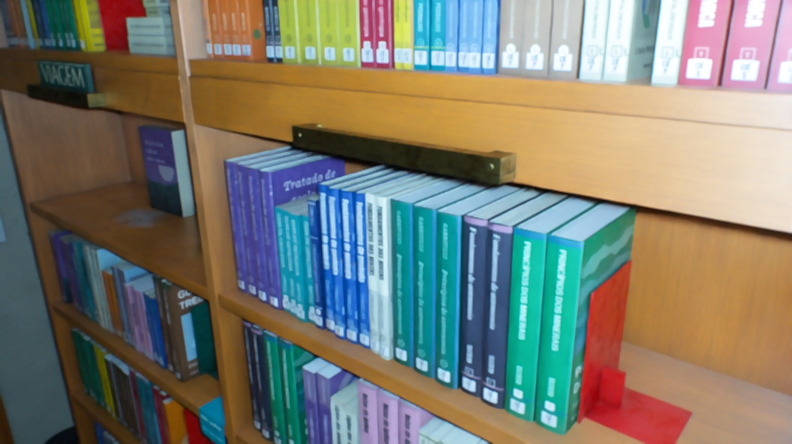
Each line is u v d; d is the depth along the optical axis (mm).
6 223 2226
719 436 666
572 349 635
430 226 712
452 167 587
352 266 824
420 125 637
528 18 559
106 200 1578
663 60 497
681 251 776
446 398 739
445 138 620
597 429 680
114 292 1426
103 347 1613
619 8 509
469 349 725
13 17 1373
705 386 756
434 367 773
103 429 1769
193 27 899
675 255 782
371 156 655
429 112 625
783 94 423
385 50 682
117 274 1379
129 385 1508
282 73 768
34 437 2466
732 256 737
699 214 476
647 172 494
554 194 765
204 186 969
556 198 748
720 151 454
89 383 1734
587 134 519
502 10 580
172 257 1192
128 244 1264
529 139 557
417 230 727
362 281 821
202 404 1217
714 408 713
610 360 734
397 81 647
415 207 719
